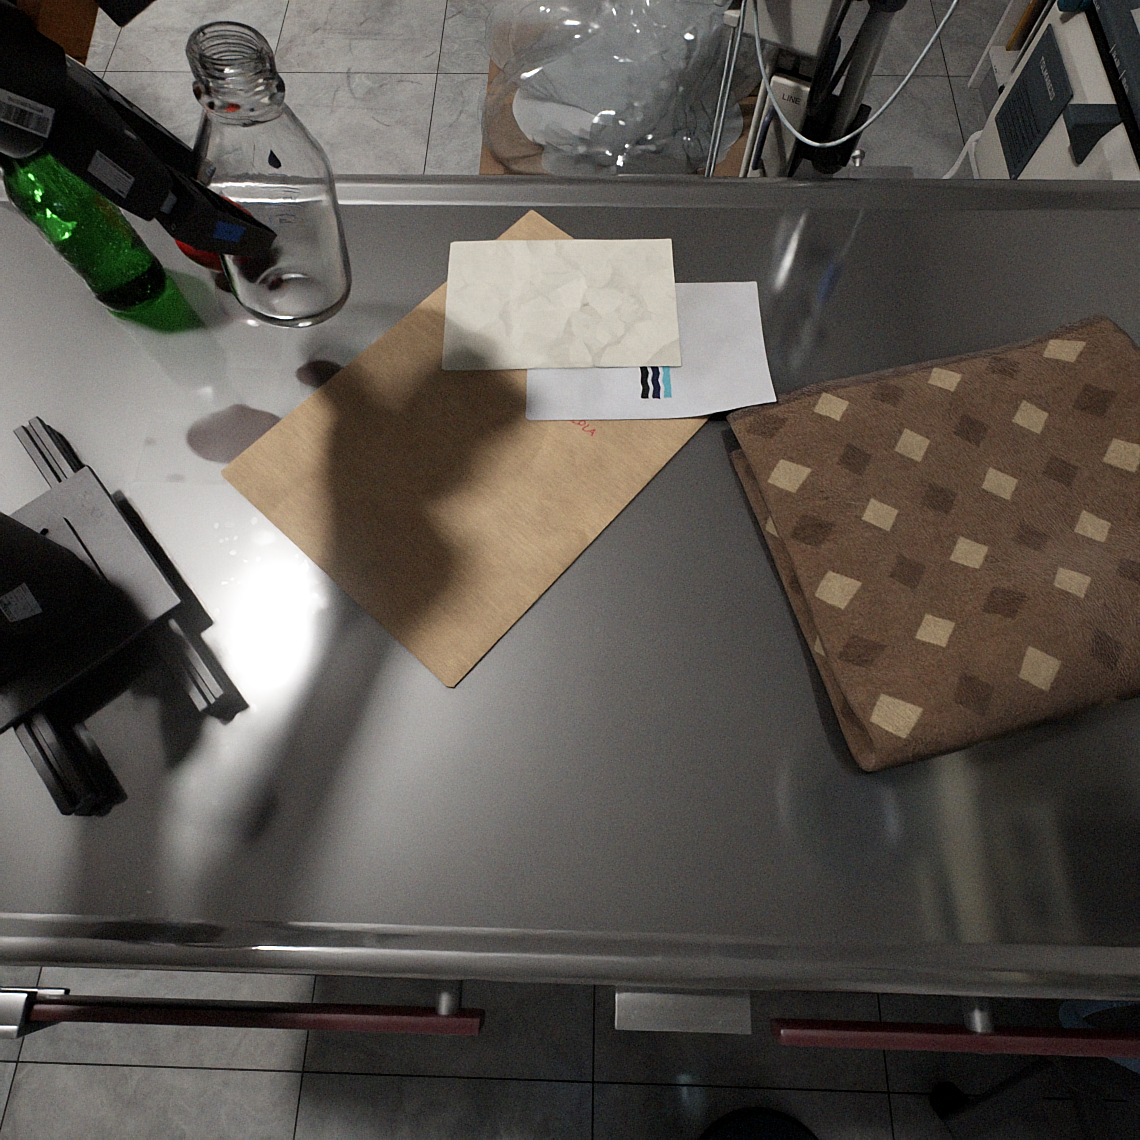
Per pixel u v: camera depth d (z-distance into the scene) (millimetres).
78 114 335
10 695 455
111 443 552
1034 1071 1127
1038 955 417
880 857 439
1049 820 445
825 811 448
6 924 429
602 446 543
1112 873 434
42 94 328
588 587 504
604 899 432
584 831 446
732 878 435
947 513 495
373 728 470
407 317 587
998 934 423
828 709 471
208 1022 429
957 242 610
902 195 621
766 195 624
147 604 475
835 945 421
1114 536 484
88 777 453
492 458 540
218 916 431
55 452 524
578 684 479
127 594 478
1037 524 491
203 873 440
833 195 623
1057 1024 1175
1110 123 1101
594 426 549
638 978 408
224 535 522
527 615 497
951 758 459
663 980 408
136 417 560
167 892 437
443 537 518
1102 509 494
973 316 583
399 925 428
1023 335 575
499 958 413
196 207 362
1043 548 479
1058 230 614
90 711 477
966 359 543
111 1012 432
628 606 498
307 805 454
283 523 522
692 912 429
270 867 441
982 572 471
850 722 463
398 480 535
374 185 630
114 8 321
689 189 624
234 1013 431
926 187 620
